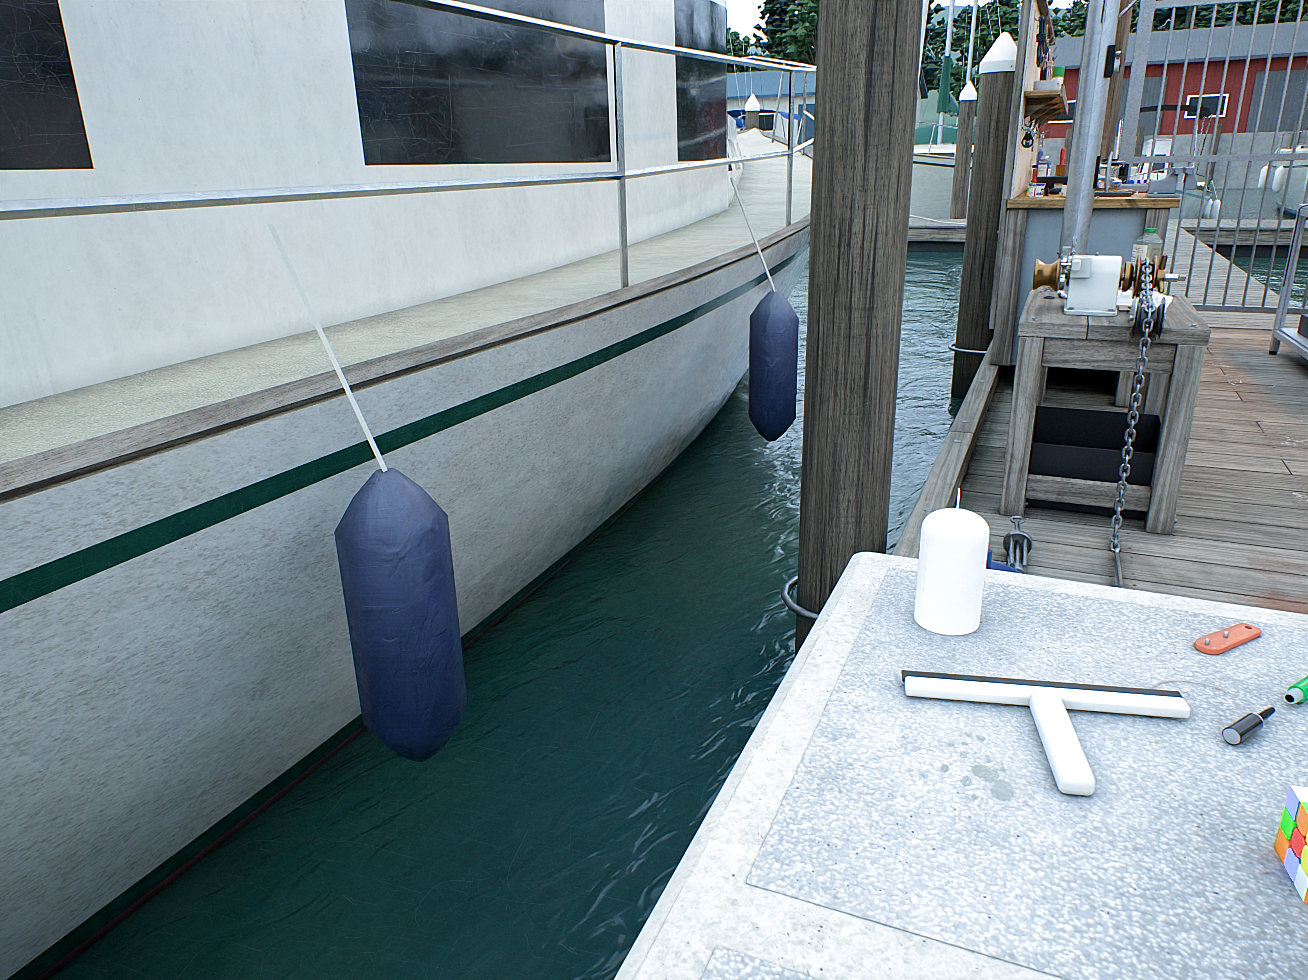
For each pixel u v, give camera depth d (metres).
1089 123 3.224
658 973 0.581
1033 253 4.242
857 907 0.628
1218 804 0.719
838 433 2.371
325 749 2.370
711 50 4.671
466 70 2.734
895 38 2.055
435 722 1.695
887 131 2.118
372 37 2.344
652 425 3.439
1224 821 0.701
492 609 2.947
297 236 2.168
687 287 2.990
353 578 1.594
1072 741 0.769
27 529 1.195
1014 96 4.042
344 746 2.556
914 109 2.155
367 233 2.394
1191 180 3.978
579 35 2.311
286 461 1.583
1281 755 0.776
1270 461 3.354
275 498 1.600
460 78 2.710
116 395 1.646
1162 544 2.662
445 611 1.653
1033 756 0.782
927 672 0.894
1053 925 0.610
